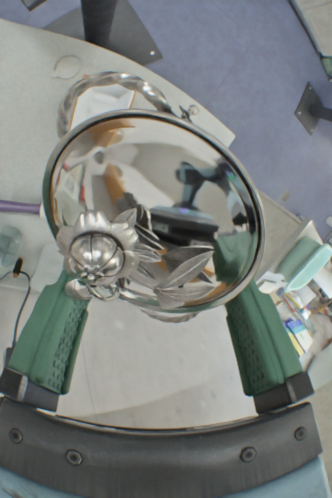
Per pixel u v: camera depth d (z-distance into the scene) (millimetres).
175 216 65
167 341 556
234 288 92
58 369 56
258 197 53
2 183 248
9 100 155
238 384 532
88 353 389
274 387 52
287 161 1492
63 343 65
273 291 1000
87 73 190
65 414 239
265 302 78
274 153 1376
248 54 689
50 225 92
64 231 54
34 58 124
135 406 337
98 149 58
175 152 54
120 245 59
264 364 56
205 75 781
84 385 319
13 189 269
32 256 388
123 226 58
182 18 450
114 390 347
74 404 270
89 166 62
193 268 74
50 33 101
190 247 73
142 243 75
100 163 60
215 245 72
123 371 401
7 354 221
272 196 1768
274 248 742
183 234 69
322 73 795
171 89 262
